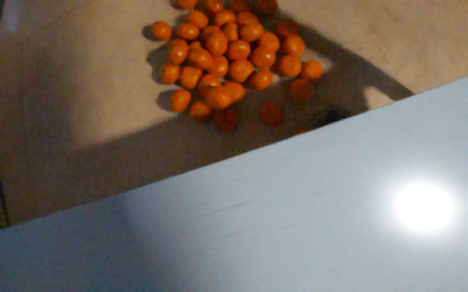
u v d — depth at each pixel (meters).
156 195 0.278
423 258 0.268
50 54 0.543
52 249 0.267
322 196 0.278
